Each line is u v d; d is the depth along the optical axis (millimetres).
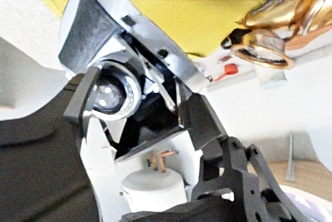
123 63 68
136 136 103
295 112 405
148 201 563
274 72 323
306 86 364
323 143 333
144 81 82
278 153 453
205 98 84
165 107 103
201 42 299
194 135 79
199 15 193
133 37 78
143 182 635
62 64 80
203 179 60
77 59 78
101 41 73
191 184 839
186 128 63
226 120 655
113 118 85
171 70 101
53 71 699
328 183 256
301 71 372
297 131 395
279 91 458
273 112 483
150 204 560
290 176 281
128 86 70
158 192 592
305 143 367
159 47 88
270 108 493
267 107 503
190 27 233
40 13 154
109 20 65
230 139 64
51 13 152
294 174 296
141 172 825
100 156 721
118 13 63
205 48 330
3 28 177
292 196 301
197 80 109
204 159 71
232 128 630
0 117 572
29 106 613
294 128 407
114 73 63
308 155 359
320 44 309
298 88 389
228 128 646
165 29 229
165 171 814
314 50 334
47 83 669
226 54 366
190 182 846
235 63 447
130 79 68
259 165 61
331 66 322
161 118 95
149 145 68
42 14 154
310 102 357
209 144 70
